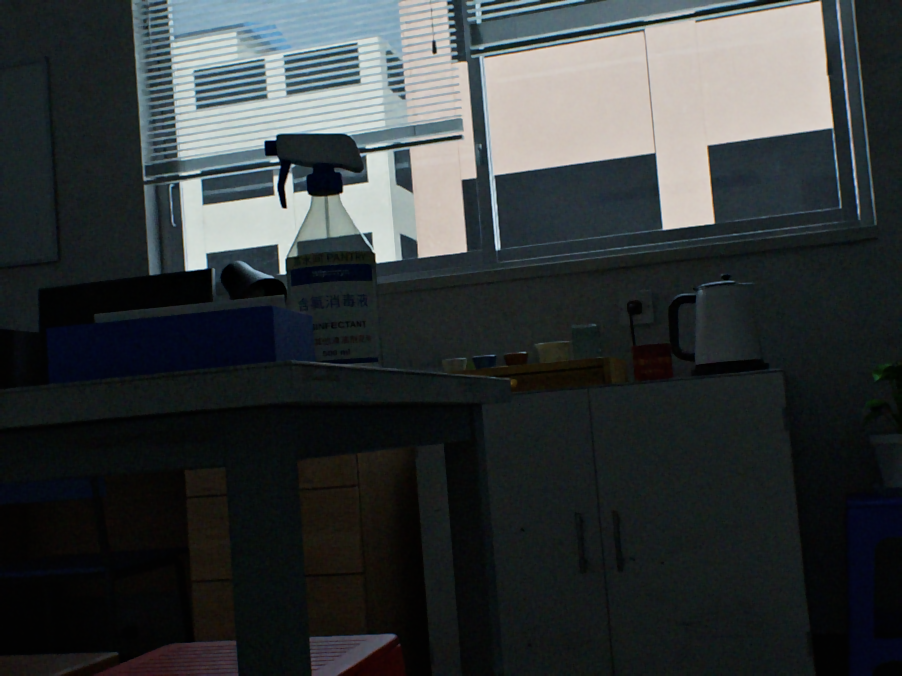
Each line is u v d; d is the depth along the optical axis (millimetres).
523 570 2718
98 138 3595
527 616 2710
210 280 3267
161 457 871
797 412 3007
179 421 869
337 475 2661
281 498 844
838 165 3122
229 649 1361
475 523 1365
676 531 2630
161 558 2860
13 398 868
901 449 2686
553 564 2700
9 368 3377
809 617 2692
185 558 3378
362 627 2626
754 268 3054
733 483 2602
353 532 2644
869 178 3057
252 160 3426
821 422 2991
